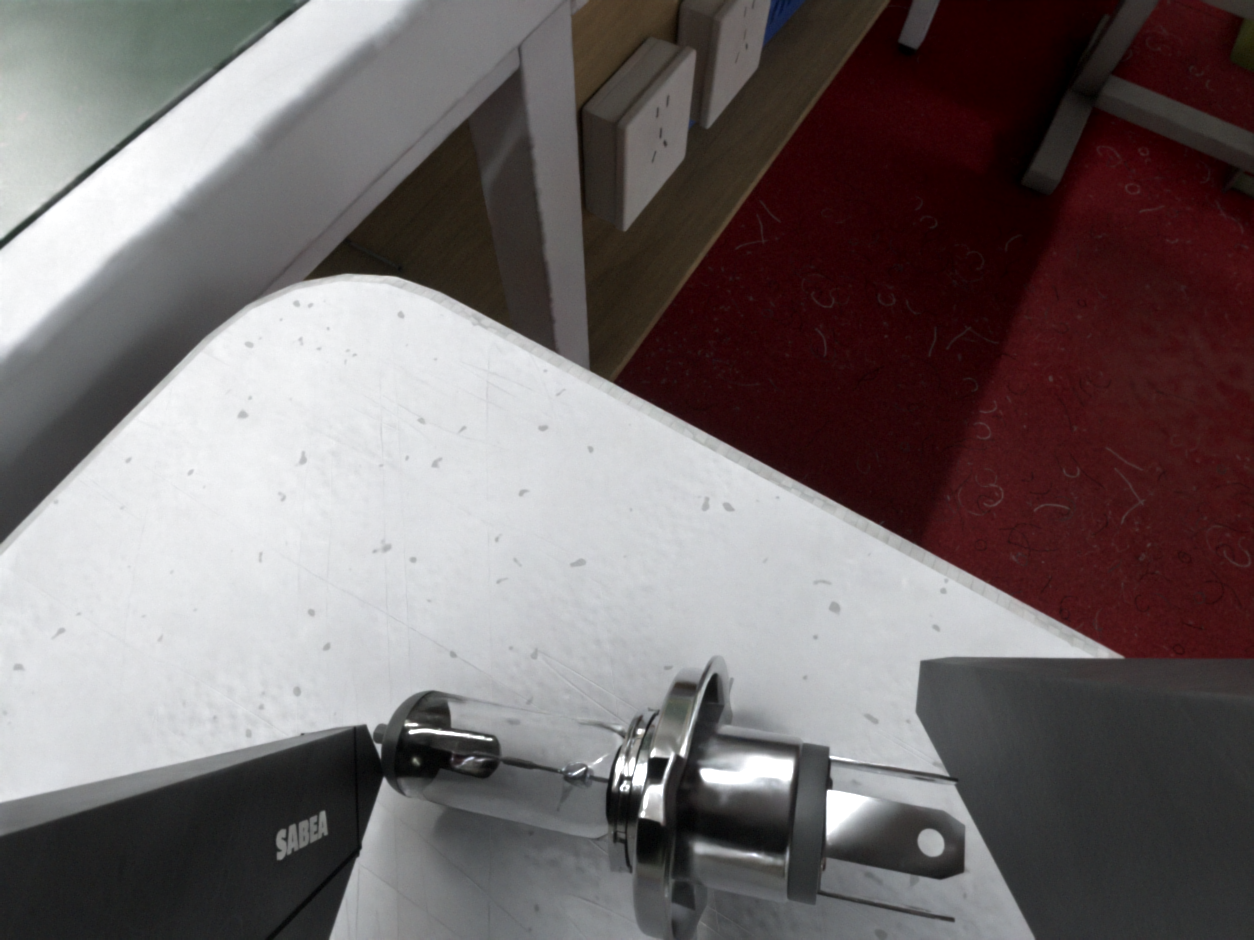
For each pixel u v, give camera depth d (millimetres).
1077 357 1082
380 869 121
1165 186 1238
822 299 1115
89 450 177
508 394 159
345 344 164
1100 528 968
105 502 147
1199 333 1108
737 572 144
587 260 893
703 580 143
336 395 158
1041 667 81
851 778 128
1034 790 79
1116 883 65
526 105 325
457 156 962
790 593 142
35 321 153
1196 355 1090
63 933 53
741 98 1021
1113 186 1234
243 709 131
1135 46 1398
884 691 135
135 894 61
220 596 139
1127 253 1171
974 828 125
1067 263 1158
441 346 164
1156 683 59
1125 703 61
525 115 330
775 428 1020
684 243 908
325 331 165
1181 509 982
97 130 178
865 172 1230
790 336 1085
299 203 198
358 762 109
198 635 136
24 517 170
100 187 169
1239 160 1185
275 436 154
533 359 163
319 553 143
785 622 140
